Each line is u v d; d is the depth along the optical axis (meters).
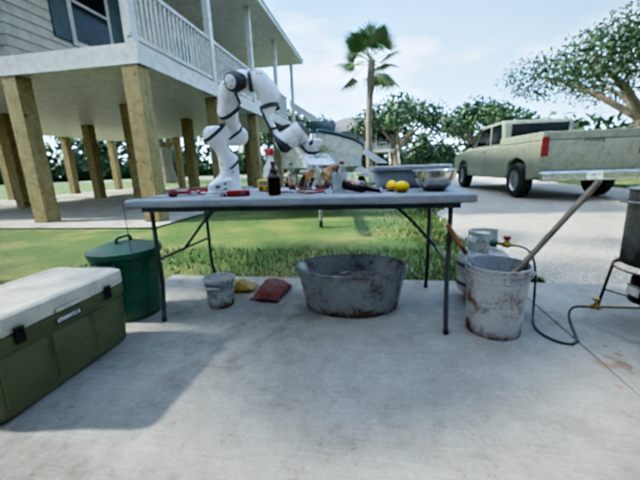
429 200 1.500
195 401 1.256
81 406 1.251
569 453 0.978
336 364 1.458
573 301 2.007
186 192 1.971
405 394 1.253
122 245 1.897
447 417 1.133
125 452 1.038
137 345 1.679
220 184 1.851
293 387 1.316
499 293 1.535
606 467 0.930
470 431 1.071
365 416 1.151
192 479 0.939
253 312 2.015
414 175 1.651
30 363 1.236
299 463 0.977
